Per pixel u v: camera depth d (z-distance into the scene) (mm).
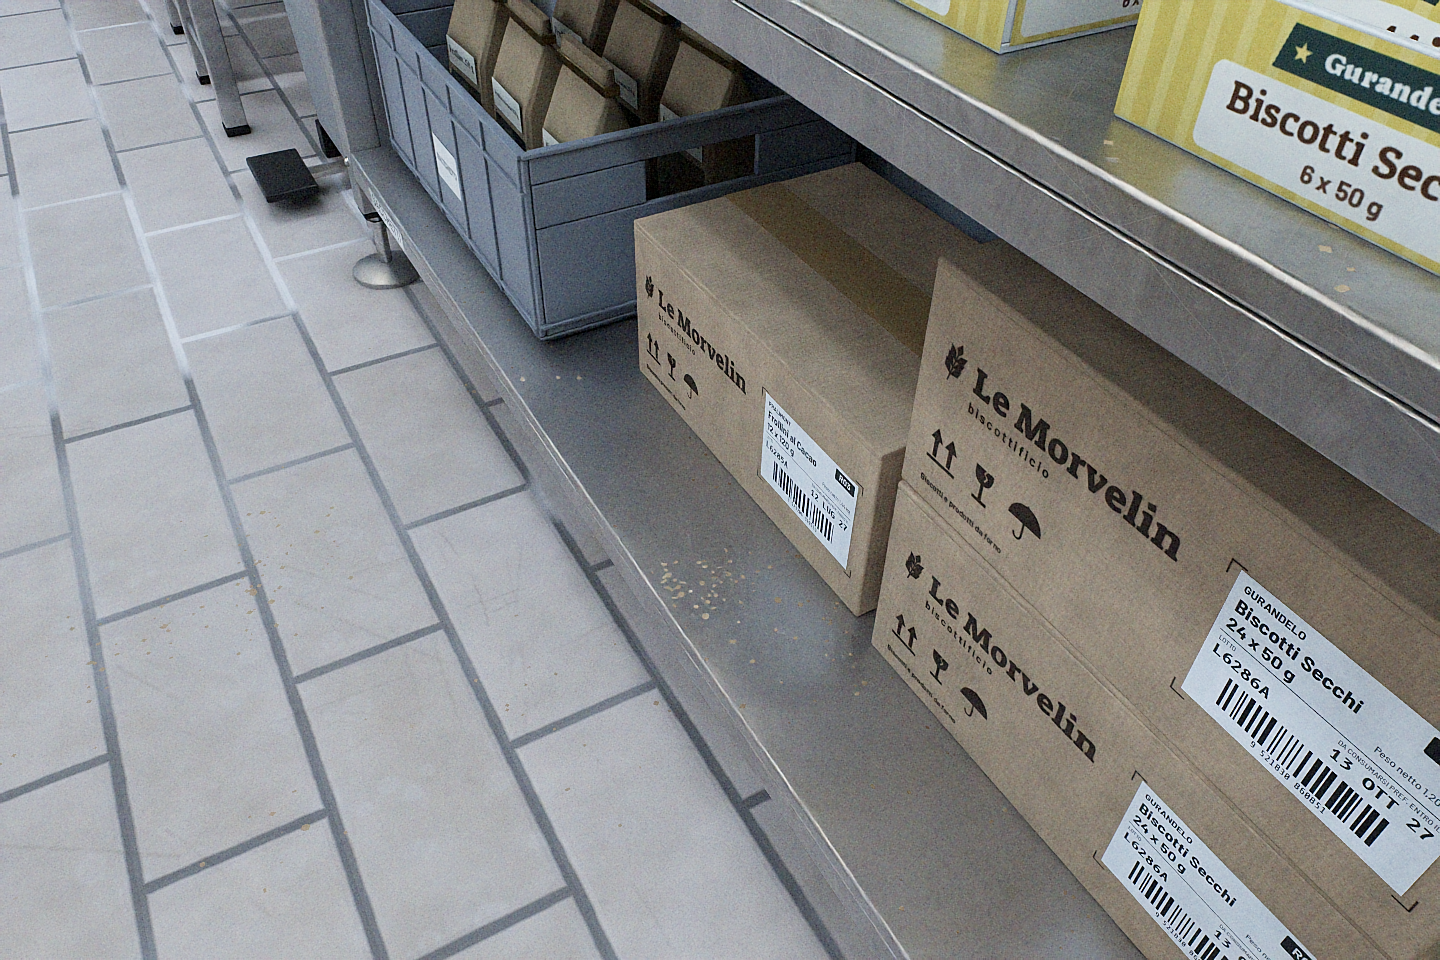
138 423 1062
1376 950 396
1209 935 474
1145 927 514
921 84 308
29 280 1252
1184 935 489
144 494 987
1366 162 231
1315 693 379
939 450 537
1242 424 401
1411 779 355
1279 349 233
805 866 727
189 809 751
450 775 775
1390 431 216
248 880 714
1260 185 255
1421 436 211
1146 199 252
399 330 1189
